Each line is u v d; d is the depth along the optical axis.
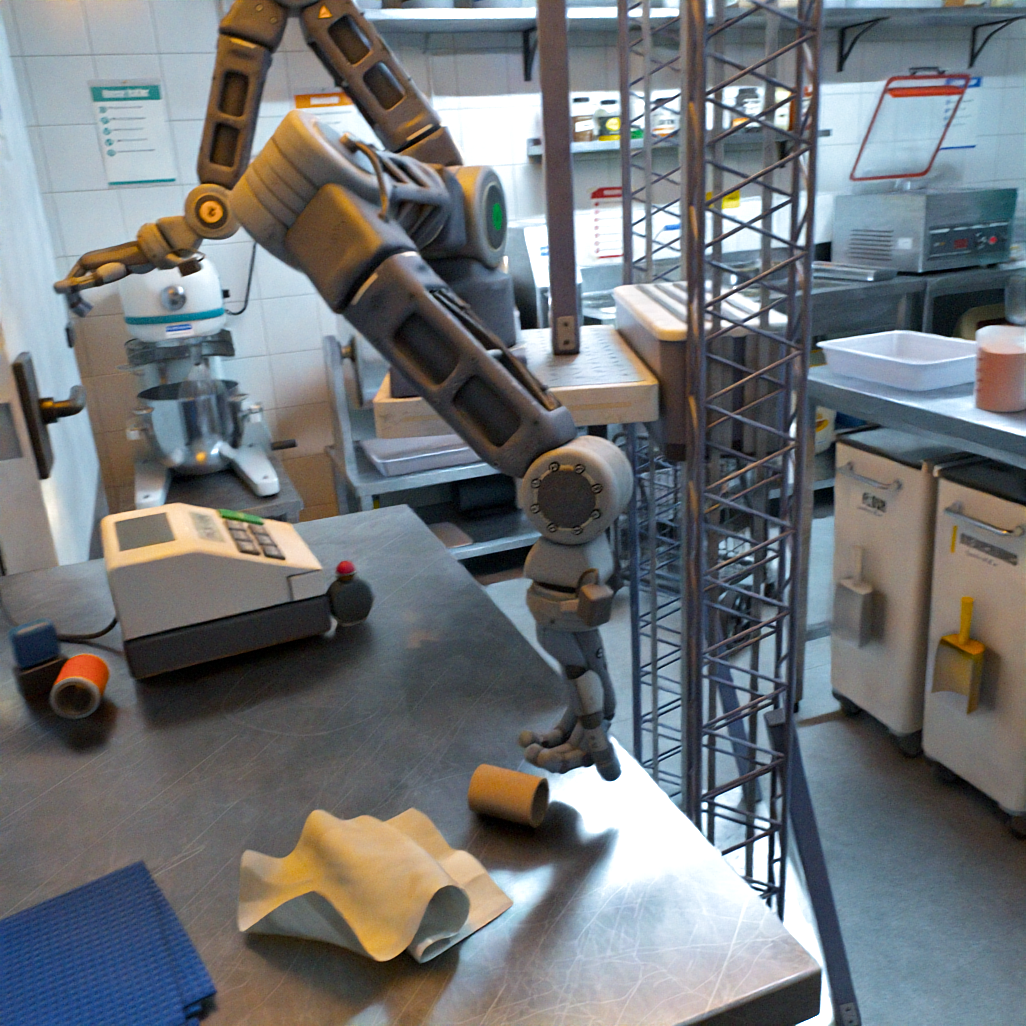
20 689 0.947
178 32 3.029
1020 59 4.244
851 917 1.786
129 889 0.656
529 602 0.708
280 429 3.521
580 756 0.730
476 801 0.716
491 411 0.682
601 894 0.644
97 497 2.162
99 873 0.695
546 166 1.190
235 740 0.852
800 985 0.571
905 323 3.591
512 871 0.670
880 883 1.864
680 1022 0.545
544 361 1.236
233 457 3.061
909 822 2.028
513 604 3.174
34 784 0.807
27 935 0.624
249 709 0.902
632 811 0.725
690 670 1.190
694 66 0.956
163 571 0.933
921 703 2.157
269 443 3.201
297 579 0.996
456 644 1.001
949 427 1.738
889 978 1.649
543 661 0.955
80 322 3.172
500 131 3.494
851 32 3.898
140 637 0.947
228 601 0.970
